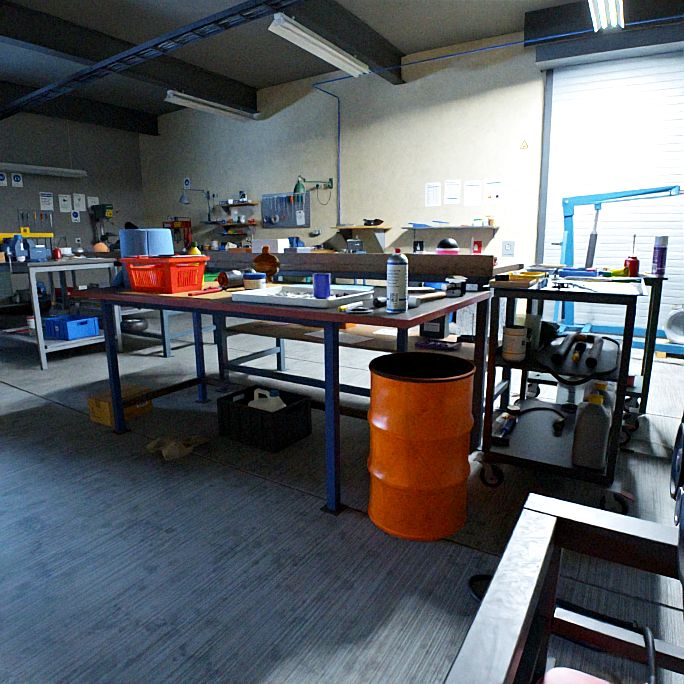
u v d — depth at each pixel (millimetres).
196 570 1450
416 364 1846
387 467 1602
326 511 1775
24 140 7104
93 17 4563
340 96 6399
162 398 3100
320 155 6743
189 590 1362
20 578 1385
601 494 1861
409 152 6023
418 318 1387
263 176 7368
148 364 3978
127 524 1689
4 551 1510
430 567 1462
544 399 3019
